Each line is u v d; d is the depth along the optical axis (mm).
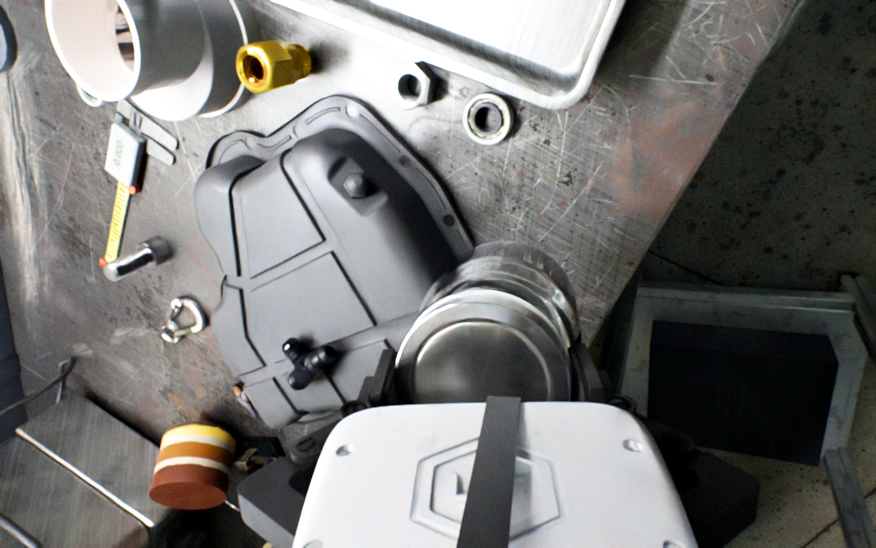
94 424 758
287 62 393
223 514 794
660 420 1184
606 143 370
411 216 419
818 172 1094
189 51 392
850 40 991
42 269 718
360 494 142
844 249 1132
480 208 427
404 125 424
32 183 649
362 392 226
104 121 557
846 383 1095
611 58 347
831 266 1154
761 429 1100
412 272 412
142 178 569
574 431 160
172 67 387
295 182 423
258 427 669
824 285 1174
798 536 1448
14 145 633
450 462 151
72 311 731
